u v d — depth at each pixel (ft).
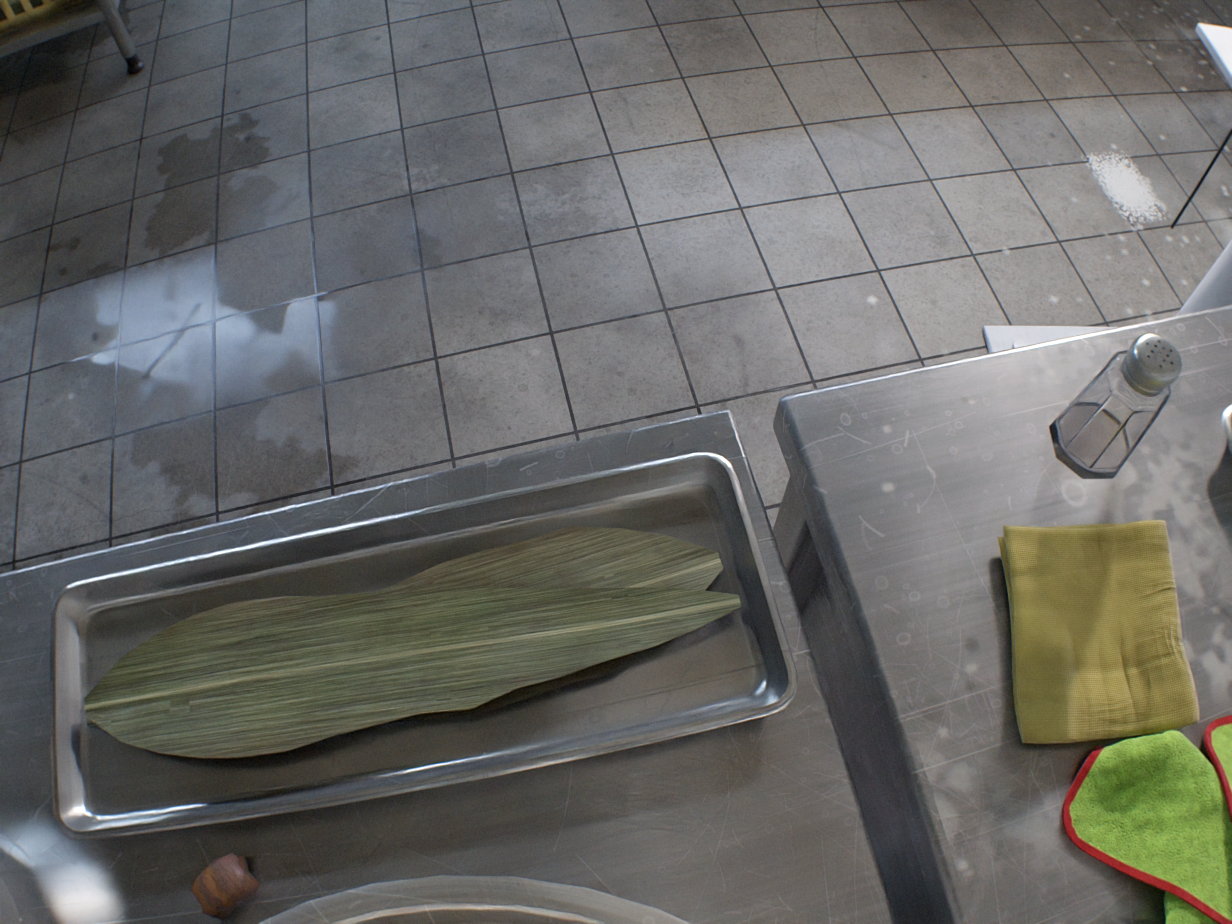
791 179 5.658
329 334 5.154
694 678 1.539
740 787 1.457
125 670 1.494
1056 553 1.527
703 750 1.486
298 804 1.387
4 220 5.719
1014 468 1.639
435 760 1.478
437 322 5.175
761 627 1.556
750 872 1.395
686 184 5.637
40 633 1.572
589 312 5.191
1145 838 1.309
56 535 4.596
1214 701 1.428
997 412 1.693
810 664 1.549
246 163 5.830
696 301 5.219
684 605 1.547
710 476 1.680
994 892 1.306
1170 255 5.426
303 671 1.508
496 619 1.549
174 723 1.452
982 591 1.533
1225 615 1.498
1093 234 5.488
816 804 1.442
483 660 1.516
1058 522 1.589
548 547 1.619
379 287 5.300
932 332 5.121
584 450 1.737
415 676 1.502
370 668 1.510
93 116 6.181
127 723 1.451
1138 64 6.354
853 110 5.969
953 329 5.132
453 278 5.318
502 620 1.549
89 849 1.393
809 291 5.250
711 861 1.404
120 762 1.464
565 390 4.960
